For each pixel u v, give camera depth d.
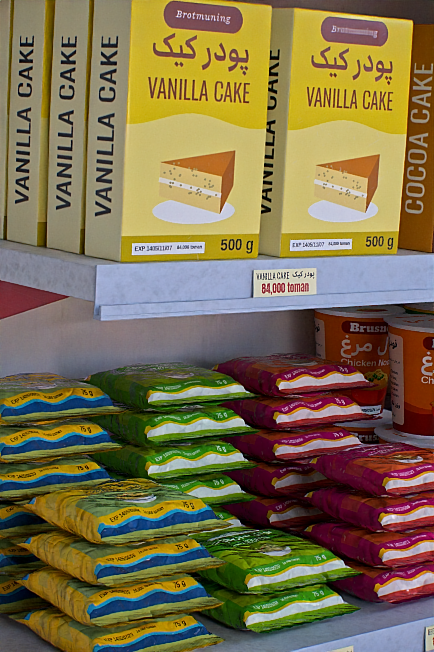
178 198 1.072
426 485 1.293
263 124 1.111
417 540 1.310
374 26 1.166
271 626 1.194
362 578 1.299
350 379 1.417
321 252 1.165
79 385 1.251
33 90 1.119
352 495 1.314
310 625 1.246
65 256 1.071
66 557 1.128
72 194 1.092
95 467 1.257
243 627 1.202
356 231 1.185
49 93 1.115
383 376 1.532
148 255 1.063
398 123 1.196
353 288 1.168
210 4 1.066
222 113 1.086
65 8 1.087
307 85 1.131
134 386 1.298
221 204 1.097
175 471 1.298
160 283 1.053
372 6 1.578
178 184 1.070
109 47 1.045
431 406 1.445
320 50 1.135
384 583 1.291
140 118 1.042
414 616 1.281
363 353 1.514
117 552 1.120
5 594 1.220
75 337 1.407
